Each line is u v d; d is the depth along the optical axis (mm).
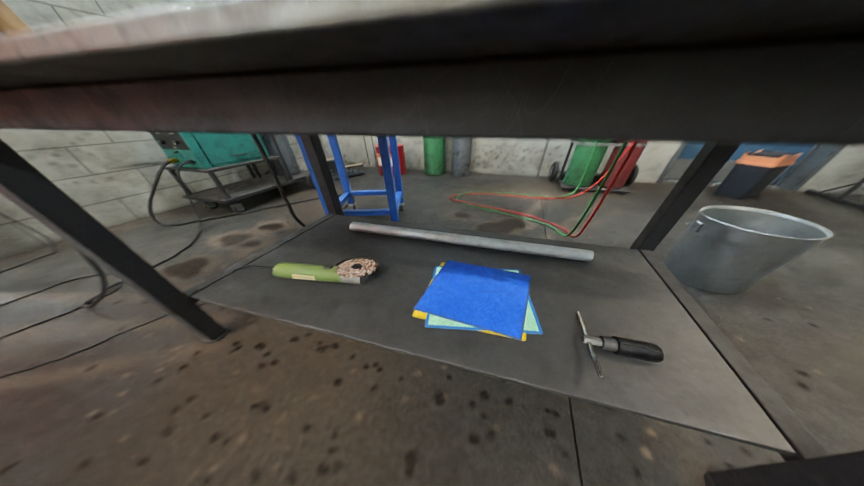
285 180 2034
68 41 106
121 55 113
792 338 770
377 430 561
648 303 645
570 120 129
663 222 806
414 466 503
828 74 96
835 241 1311
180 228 1539
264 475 493
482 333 565
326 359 721
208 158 1511
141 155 1624
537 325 582
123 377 679
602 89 118
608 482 479
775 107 106
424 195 2076
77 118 241
